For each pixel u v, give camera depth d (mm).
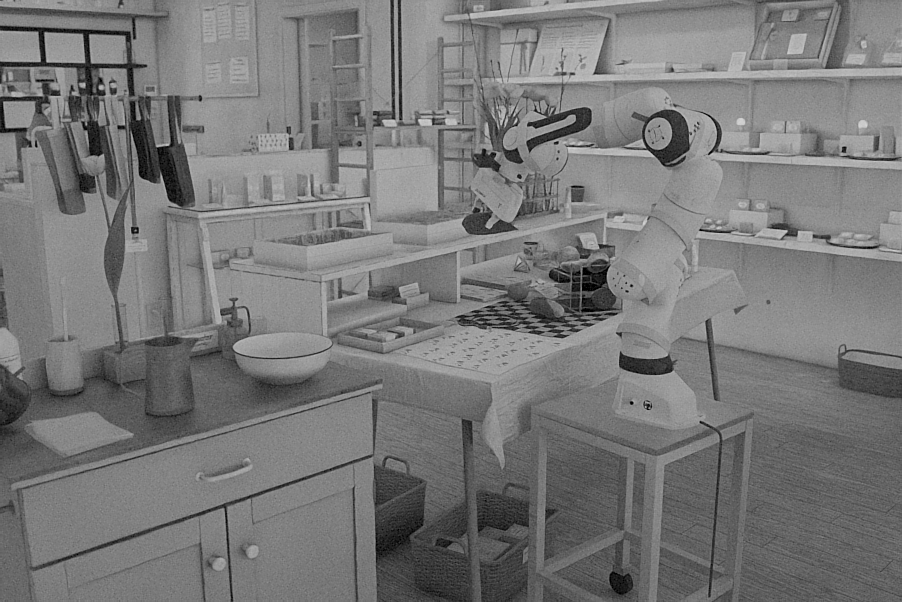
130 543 1587
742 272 5016
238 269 2571
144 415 1697
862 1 4323
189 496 1657
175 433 1604
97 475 1524
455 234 3013
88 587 1549
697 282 3293
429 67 5815
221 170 4795
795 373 4630
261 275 2520
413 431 3822
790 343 4871
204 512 1693
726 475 3348
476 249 5717
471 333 2552
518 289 2977
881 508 3055
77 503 1506
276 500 1800
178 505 1643
